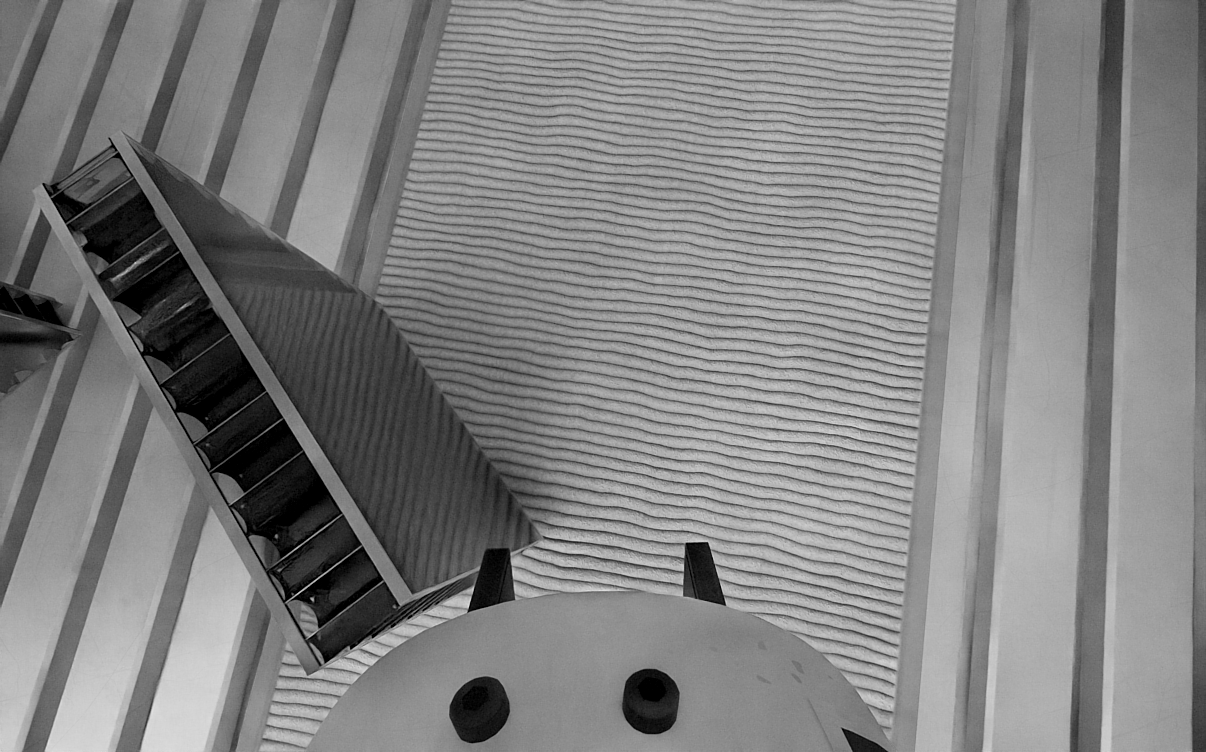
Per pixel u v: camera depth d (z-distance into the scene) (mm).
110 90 225
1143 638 164
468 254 198
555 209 198
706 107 201
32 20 234
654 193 196
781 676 61
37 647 187
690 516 176
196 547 202
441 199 202
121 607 187
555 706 53
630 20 209
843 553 171
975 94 197
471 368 190
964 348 182
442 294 196
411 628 177
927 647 167
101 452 198
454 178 203
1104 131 201
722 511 176
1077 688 173
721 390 183
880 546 171
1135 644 164
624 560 175
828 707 60
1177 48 195
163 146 218
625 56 207
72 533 193
